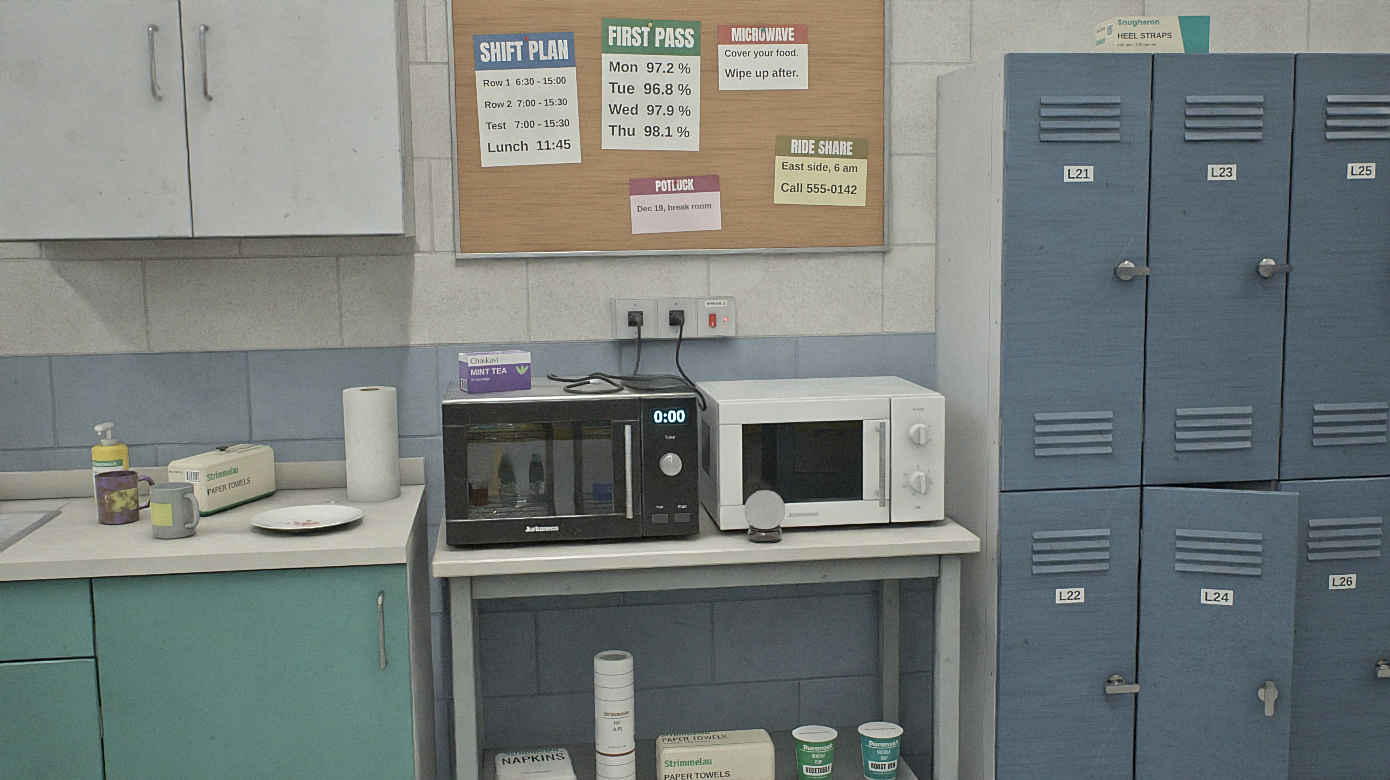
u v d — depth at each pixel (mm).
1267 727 2798
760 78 3045
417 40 2956
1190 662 2829
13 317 2918
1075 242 2732
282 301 2986
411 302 3021
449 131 2988
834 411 2730
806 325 3142
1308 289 2808
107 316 2943
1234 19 3185
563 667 3166
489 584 2618
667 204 3052
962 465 3007
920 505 2777
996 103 2735
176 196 2625
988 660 2880
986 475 2855
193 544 2512
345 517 2680
